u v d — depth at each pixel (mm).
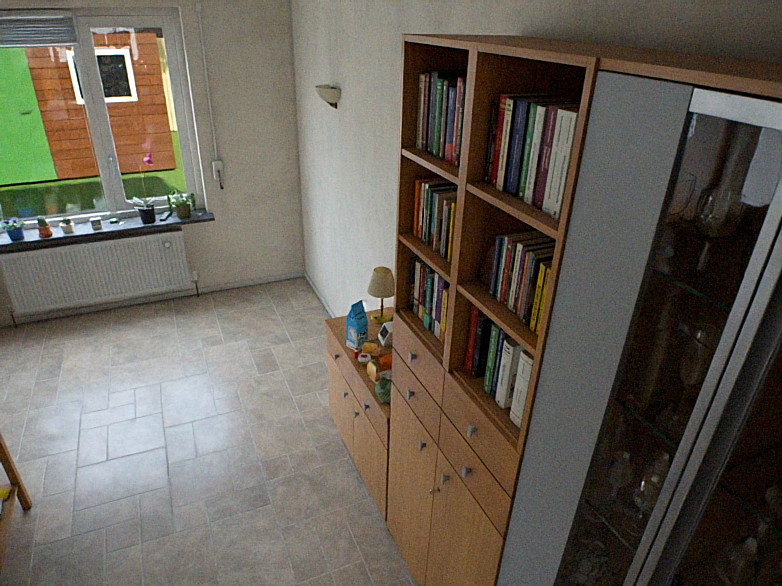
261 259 4960
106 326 4319
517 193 1305
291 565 2510
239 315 4528
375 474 2660
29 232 4102
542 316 1201
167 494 2853
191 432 3278
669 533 931
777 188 666
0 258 3954
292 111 4468
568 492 1234
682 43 1216
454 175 1460
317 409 3501
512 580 1556
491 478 1552
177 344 4120
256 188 4640
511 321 1365
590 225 1024
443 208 1686
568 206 1061
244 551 2567
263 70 4229
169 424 3334
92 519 2693
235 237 4762
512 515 1492
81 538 2592
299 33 4012
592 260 1036
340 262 4060
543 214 1199
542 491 1333
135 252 4358
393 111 2729
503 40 1374
